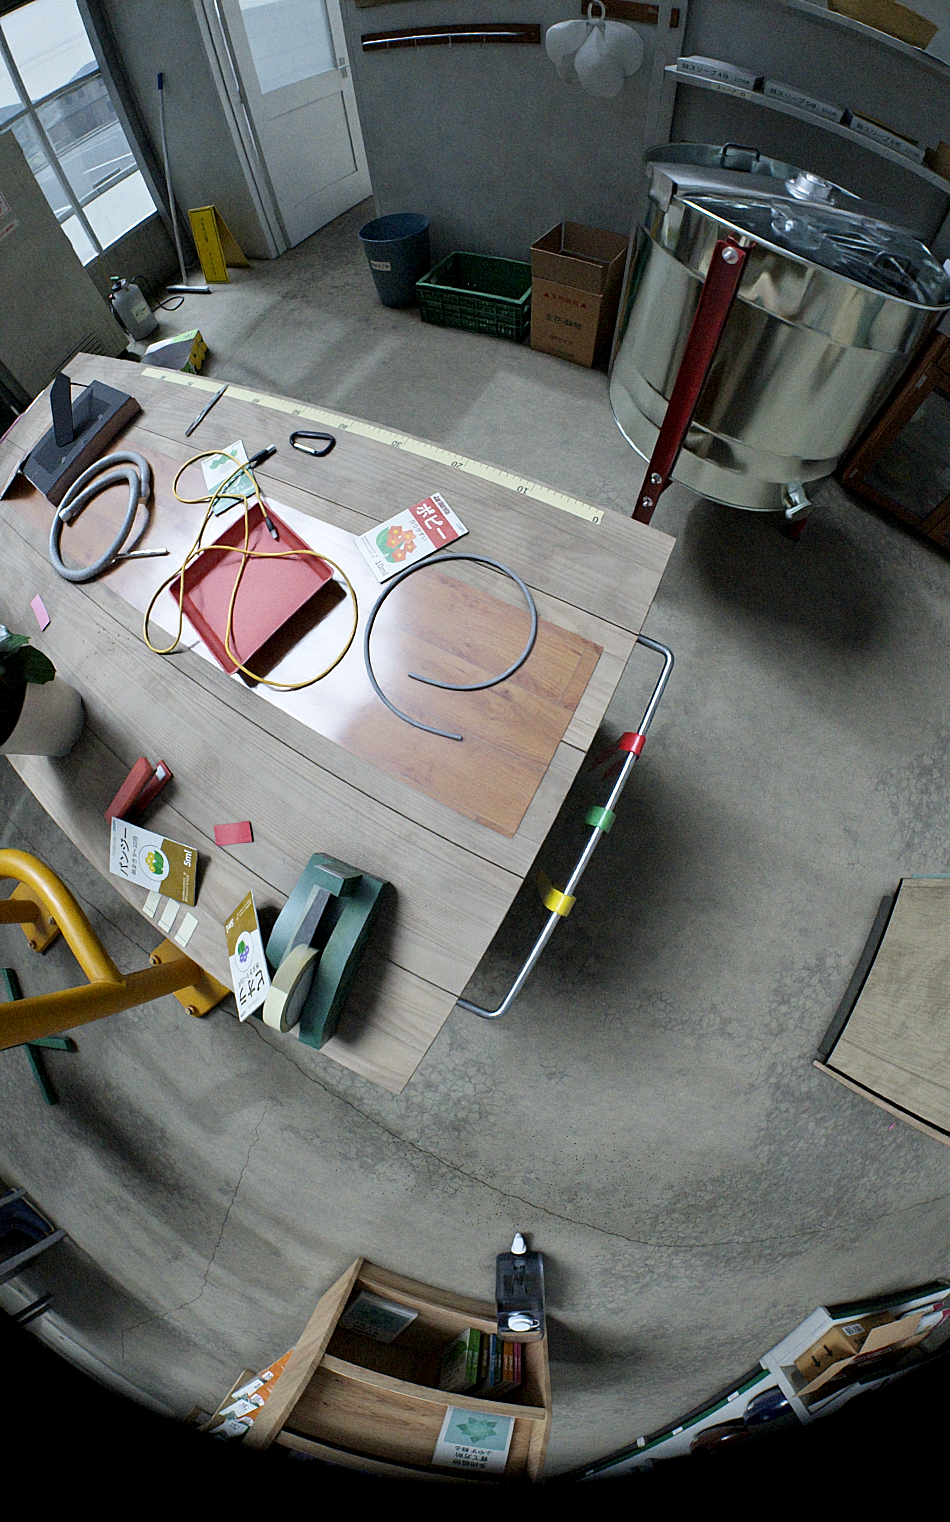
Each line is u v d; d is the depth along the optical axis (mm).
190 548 661
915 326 547
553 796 535
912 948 843
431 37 899
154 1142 834
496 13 804
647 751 1292
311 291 2095
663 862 1189
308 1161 871
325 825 528
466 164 1459
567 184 1407
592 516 656
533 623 598
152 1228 652
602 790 1262
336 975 409
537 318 1690
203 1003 1026
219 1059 986
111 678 594
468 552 641
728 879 1161
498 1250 746
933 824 1155
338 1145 901
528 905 1165
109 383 840
